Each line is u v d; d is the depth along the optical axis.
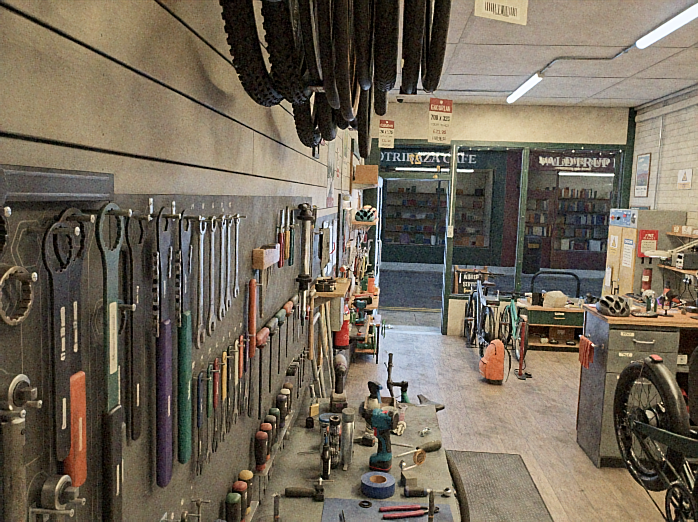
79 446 0.643
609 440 4.208
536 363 6.977
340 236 4.343
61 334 0.582
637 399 4.163
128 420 0.821
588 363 4.295
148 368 0.883
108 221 0.738
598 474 4.159
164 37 0.944
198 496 1.156
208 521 1.232
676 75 5.813
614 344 4.135
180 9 1.007
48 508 0.597
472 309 8.032
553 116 7.861
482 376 6.389
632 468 2.524
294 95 1.234
